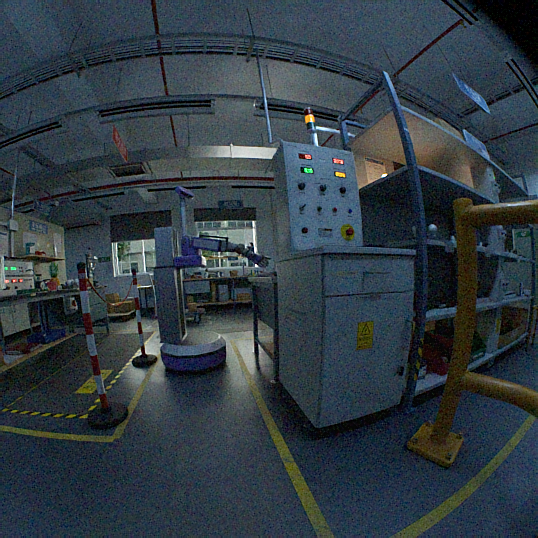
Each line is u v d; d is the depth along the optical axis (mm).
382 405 926
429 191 1038
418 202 818
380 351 876
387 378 905
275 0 815
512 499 244
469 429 685
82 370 1845
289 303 1168
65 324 2590
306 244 1127
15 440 815
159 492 676
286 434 992
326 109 1788
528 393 338
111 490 657
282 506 600
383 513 477
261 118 2704
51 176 2404
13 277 1595
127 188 3701
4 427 891
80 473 714
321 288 824
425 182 927
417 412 952
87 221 4896
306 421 1028
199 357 1715
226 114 2597
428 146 1011
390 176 955
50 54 819
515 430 510
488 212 445
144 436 1011
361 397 897
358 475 671
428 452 640
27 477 610
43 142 2345
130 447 922
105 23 865
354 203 1132
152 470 787
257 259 1565
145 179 3917
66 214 4981
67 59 951
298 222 1106
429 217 1436
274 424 1079
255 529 520
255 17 1028
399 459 688
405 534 369
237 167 3023
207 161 2787
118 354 2304
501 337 1130
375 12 698
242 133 3103
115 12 778
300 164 1065
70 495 589
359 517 492
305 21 1015
